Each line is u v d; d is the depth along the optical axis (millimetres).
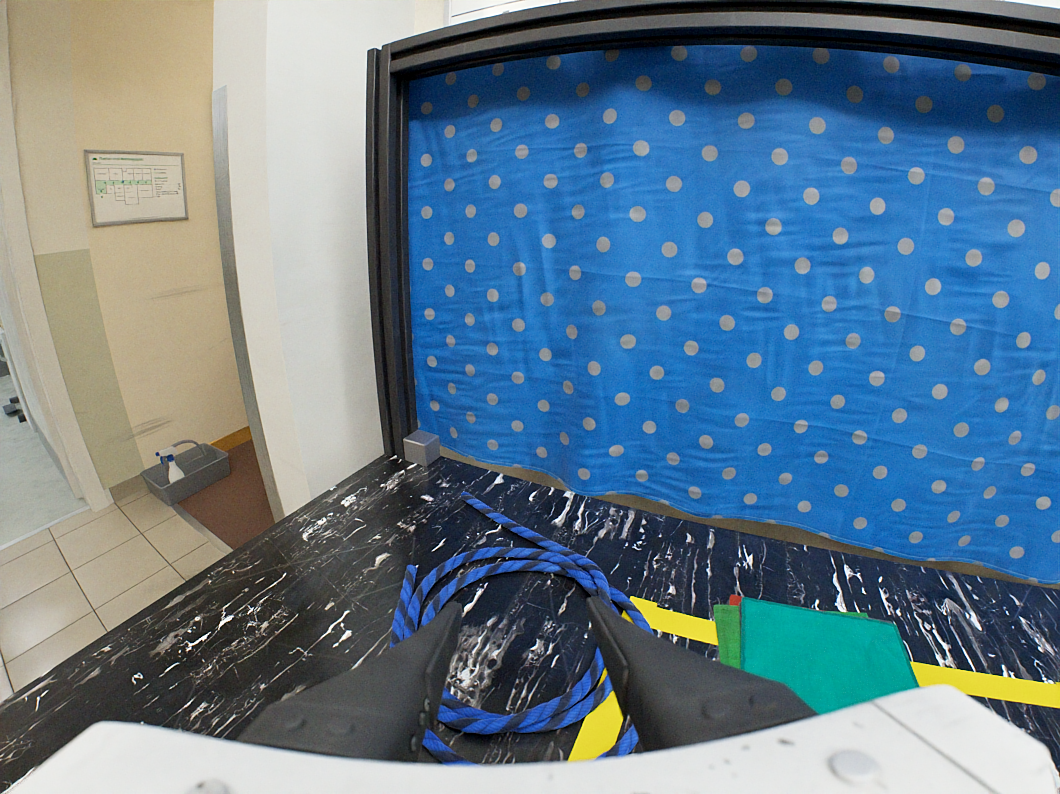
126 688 232
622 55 376
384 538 449
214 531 1471
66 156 1143
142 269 1536
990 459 332
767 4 275
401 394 583
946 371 339
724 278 418
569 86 420
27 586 1006
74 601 1011
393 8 579
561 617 358
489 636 336
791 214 366
